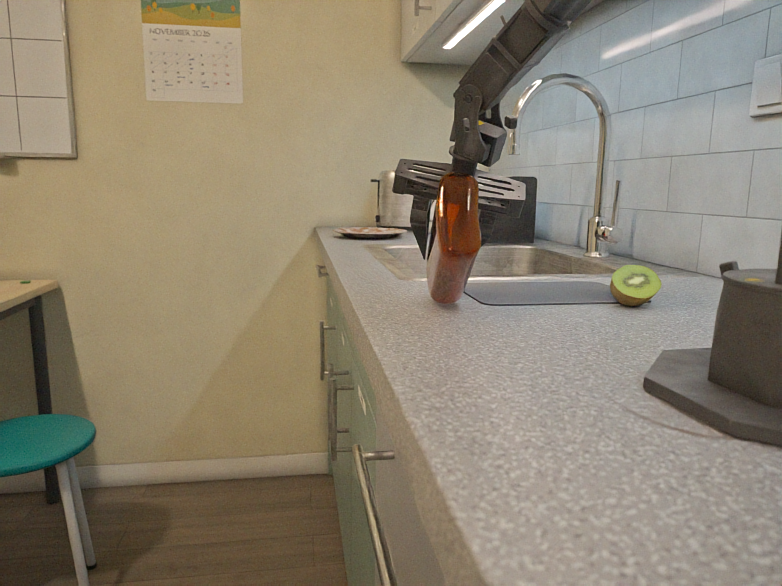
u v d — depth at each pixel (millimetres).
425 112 2038
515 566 227
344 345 1352
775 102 834
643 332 598
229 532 1824
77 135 1882
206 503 1988
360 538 1063
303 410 2156
